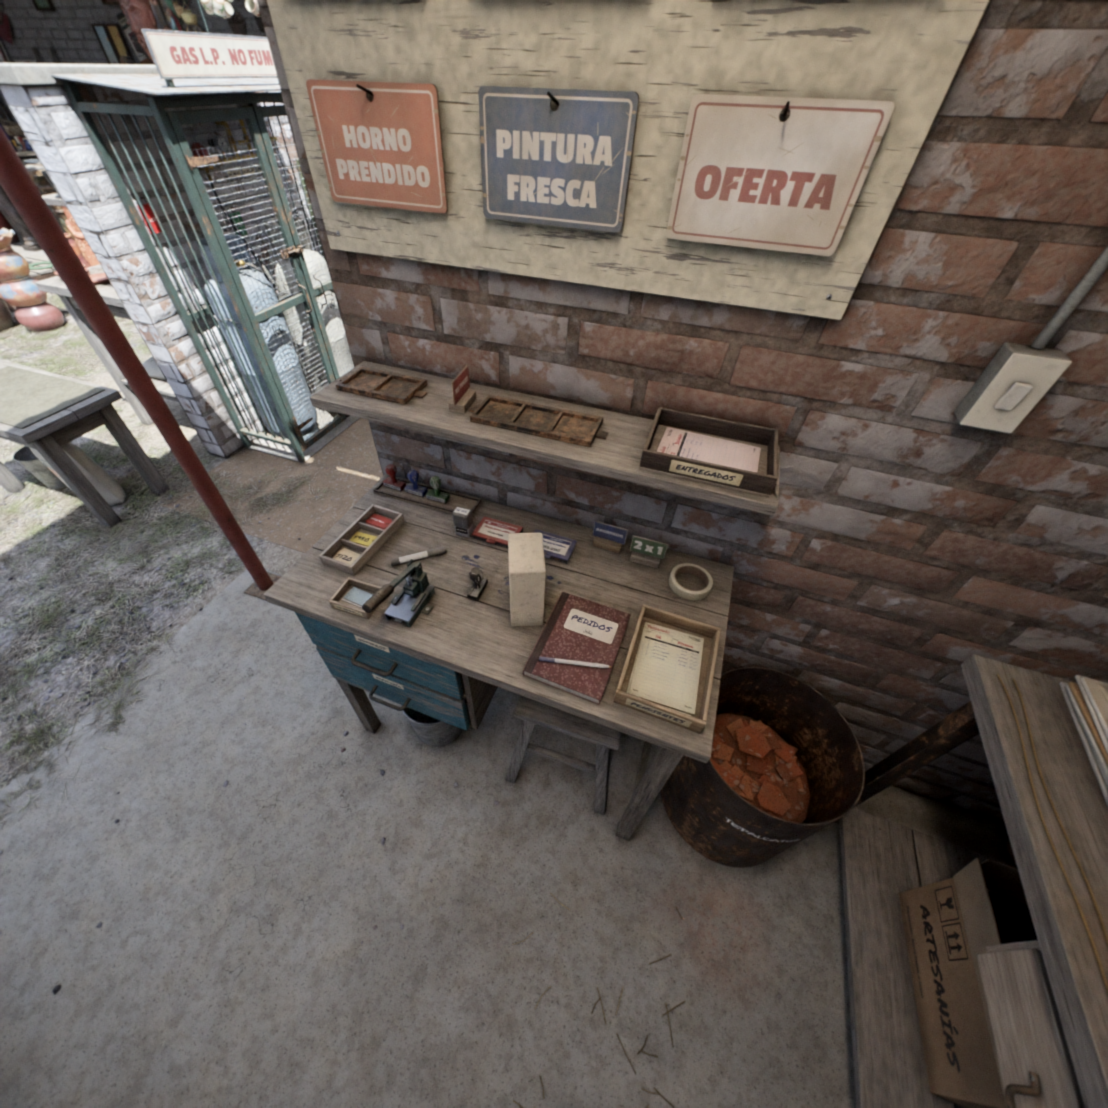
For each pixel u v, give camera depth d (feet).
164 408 4.768
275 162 6.844
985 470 2.685
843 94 1.894
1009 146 1.874
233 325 7.575
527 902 4.308
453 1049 3.657
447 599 3.504
